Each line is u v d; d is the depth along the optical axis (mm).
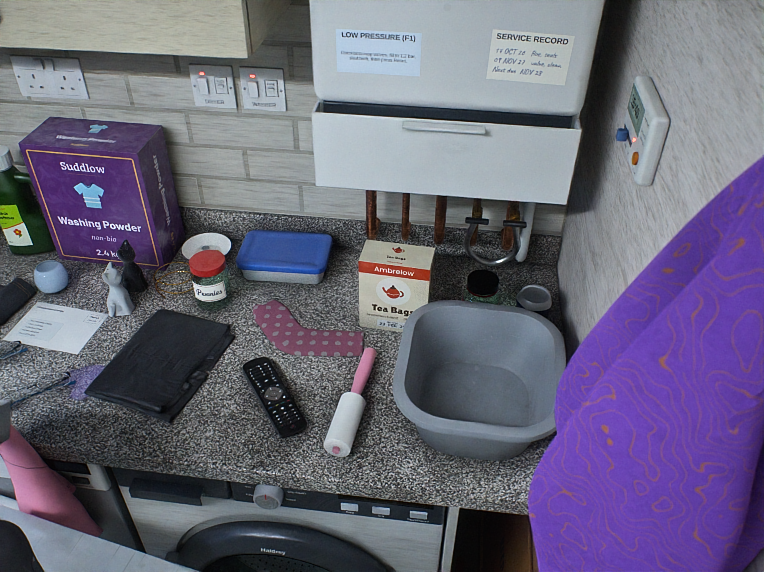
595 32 914
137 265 1382
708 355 372
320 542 1235
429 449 1109
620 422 428
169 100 1366
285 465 1082
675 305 380
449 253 1502
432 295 1406
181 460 1088
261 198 1488
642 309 470
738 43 596
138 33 960
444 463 1088
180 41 960
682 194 713
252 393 1198
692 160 691
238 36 945
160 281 1434
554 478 481
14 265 1472
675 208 732
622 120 1004
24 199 1430
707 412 383
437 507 1156
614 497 458
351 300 1392
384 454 1100
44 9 954
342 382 1220
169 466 1096
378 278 1248
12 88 1392
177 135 1415
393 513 1184
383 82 991
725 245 352
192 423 1145
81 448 1103
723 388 371
